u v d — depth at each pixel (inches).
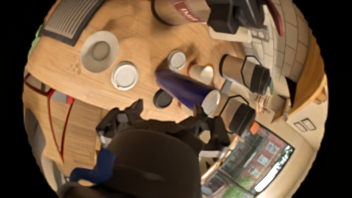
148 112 17.42
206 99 8.62
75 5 2.92
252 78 17.18
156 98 16.57
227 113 18.97
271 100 35.92
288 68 12.55
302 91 7.62
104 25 8.20
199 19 8.32
